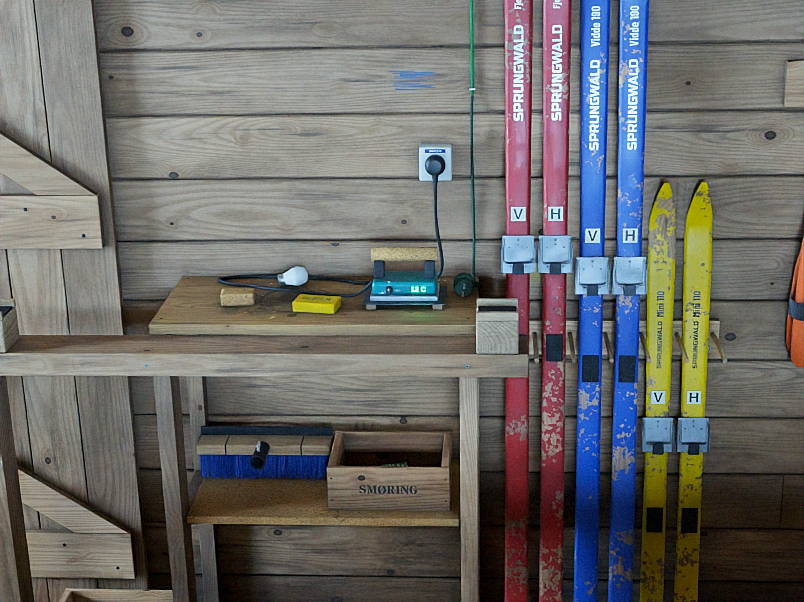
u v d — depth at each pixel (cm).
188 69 287.9
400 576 325.6
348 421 312.2
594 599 306.3
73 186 292.3
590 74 276.8
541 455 297.3
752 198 288.9
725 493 311.9
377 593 326.4
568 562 320.4
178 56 287.1
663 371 298.0
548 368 290.9
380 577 325.4
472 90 284.5
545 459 296.9
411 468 286.1
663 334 296.3
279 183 294.7
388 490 288.0
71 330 305.4
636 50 275.4
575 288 284.7
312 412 312.0
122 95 290.6
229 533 323.8
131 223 299.9
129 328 308.2
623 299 286.2
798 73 277.6
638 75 276.3
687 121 284.5
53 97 288.2
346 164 292.4
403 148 290.4
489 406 308.7
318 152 291.9
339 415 312.8
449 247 296.9
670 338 296.6
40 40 284.4
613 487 298.2
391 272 284.3
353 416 312.1
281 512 290.0
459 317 273.0
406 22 281.7
